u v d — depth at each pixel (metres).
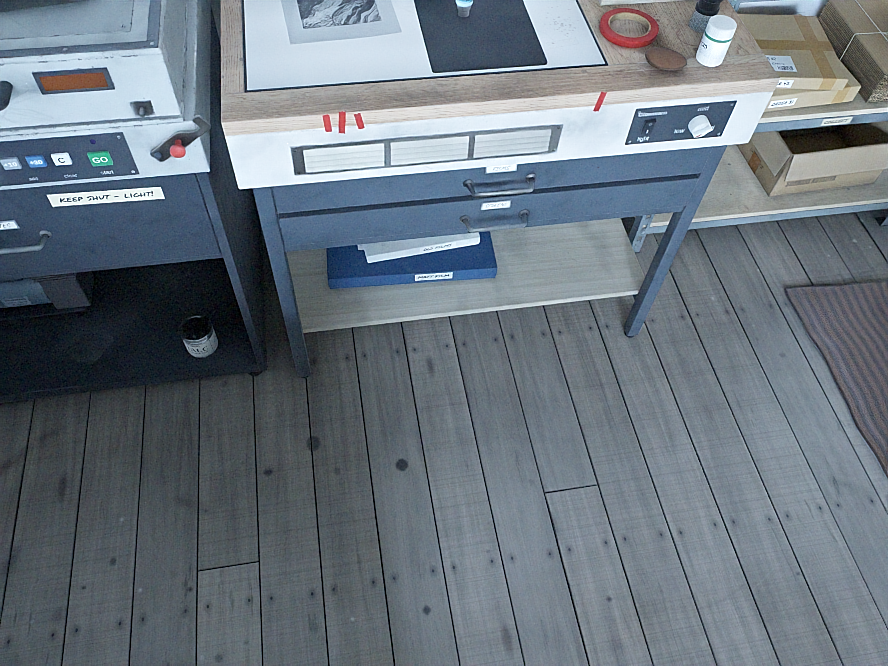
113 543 1.715
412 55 1.336
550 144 1.379
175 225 1.445
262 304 2.005
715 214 2.209
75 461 1.825
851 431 1.960
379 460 1.859
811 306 2.184
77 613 1.625
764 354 2.088
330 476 1.829
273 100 1.251
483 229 1.527
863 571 1.749
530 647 1.623
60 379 1.856
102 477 1.804
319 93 1.266
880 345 2.114
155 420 1.896
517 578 1.707
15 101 1.141
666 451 1.905
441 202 1.496
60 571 1.674
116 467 1.820
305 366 1.932
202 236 1.483
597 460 1.883
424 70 1.313
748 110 1.395
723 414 1.973
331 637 1.618
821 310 2.178
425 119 1.282
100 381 1.857
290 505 1.783
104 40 1.115
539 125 1.337
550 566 1.726
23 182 1.269
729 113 1.390
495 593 1.686
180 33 1.293
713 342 2.105
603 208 1.594
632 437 1.924
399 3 1.427
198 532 1.738
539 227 2.086
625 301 2.175
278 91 1.265
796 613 1.687
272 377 1.982
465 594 1.682
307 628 1.627
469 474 1.847
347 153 1.312
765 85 1.350
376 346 2.051
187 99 1.257
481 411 1.949
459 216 1.537
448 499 1.808
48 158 1.236
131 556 1.700
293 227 1.480
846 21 1.993
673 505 1.822
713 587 1.713
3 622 1.608
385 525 1.765
